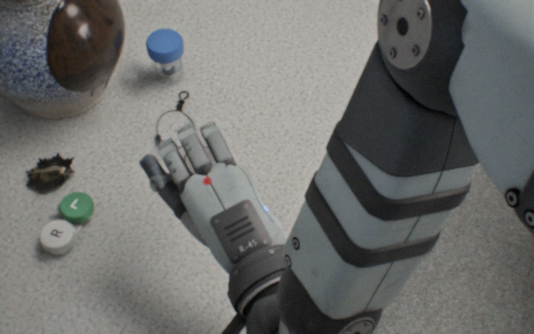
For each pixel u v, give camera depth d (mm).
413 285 1761
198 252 762
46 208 791
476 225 1846
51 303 734
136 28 928
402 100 422
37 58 758
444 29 376
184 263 755
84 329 719
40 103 803
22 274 751
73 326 721
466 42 369
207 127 692
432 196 459
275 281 616
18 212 789
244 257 641
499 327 1706
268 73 888
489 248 1812
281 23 931
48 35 756
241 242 641
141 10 944
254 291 618
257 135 840
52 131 844
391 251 484
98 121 852
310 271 521
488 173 370
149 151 829
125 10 944
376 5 946
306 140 836
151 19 936
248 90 875
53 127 847
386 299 535
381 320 1716
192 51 907
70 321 724
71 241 753
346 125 466
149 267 753
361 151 457
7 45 756
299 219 524
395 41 400
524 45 344
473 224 1848
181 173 665
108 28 788
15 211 789
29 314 728
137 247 765
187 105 863
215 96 870
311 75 886
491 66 359
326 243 500
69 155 827
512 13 352
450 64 381
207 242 655
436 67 385
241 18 936
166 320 723
